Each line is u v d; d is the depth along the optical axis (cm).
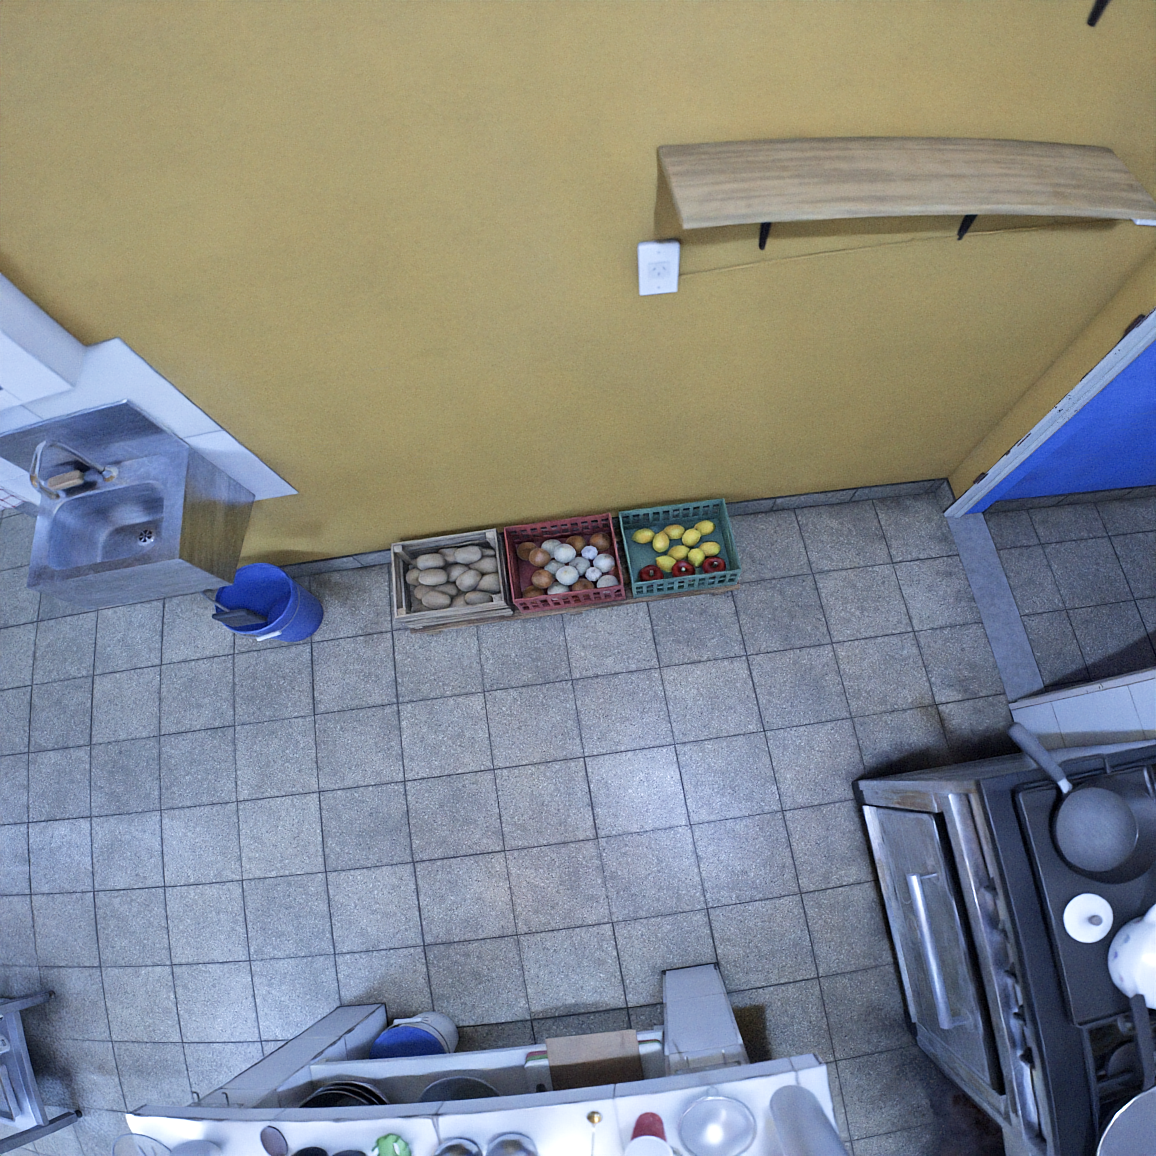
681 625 207.8
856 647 205.6
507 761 195.7
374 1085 129.5
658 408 149.1
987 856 119.6
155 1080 166.4
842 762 195.3
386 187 80.6
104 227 74.3
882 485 211.2
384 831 189.7
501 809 191.6
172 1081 166.6
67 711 199.9
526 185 84.6
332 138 71.1
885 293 118.0
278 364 112.6
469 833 189.6
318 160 73.9
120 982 175.0
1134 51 64.0
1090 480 201.3
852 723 198.7
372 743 197.3
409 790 193.2
